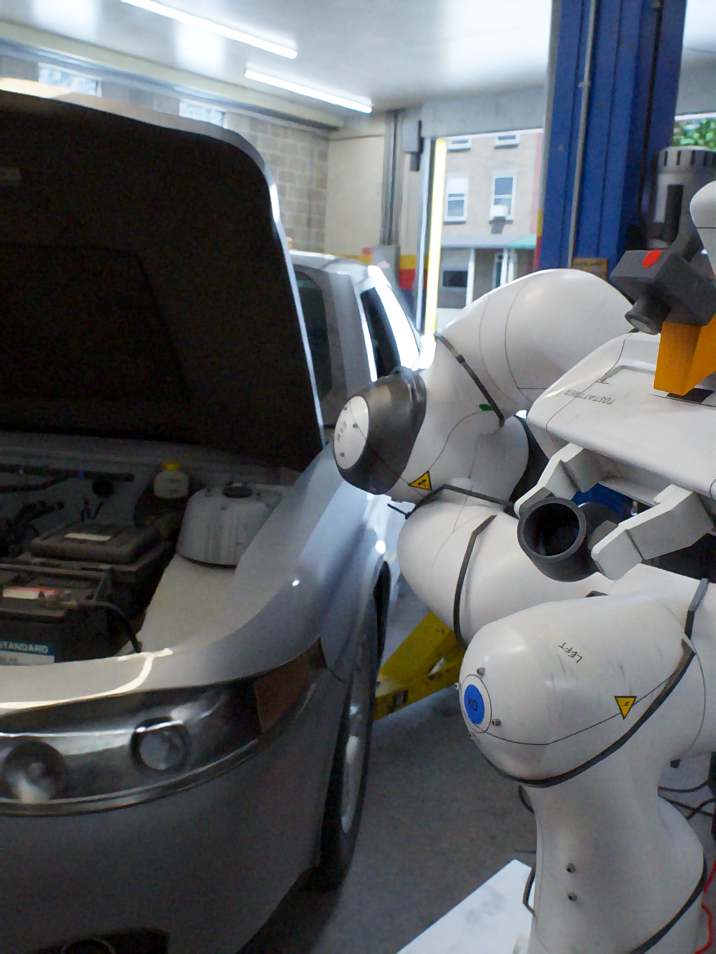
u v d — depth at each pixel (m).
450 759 2.504
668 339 0.409
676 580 0.607
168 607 1.717
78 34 9.679
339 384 2.500
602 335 0.663
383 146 13.108
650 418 0.414
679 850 0.558
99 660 1.263
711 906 1.936
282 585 1.407
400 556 0.796
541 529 0.411
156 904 1.210
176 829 1.200
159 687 1.238
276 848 1.393
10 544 1.988
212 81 11.506
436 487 0.800
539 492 0.436
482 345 0.720
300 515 1.641
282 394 1.994
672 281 0.373
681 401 0.416
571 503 0.389
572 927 0.576
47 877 1.144
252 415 2.081
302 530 1.579
